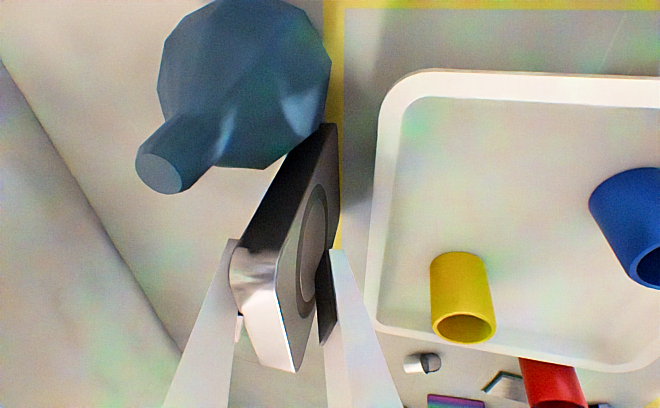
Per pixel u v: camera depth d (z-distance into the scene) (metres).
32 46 0.177
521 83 0.120
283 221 0.108
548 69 0.135
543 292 0.208
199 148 0.085
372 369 0.104
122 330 0.334
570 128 0.144
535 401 0.221
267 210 0.113
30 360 0.246
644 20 0.119
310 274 0.139
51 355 0.262
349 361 0.104
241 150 0.101
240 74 0.094
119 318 0.328
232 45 0.095
